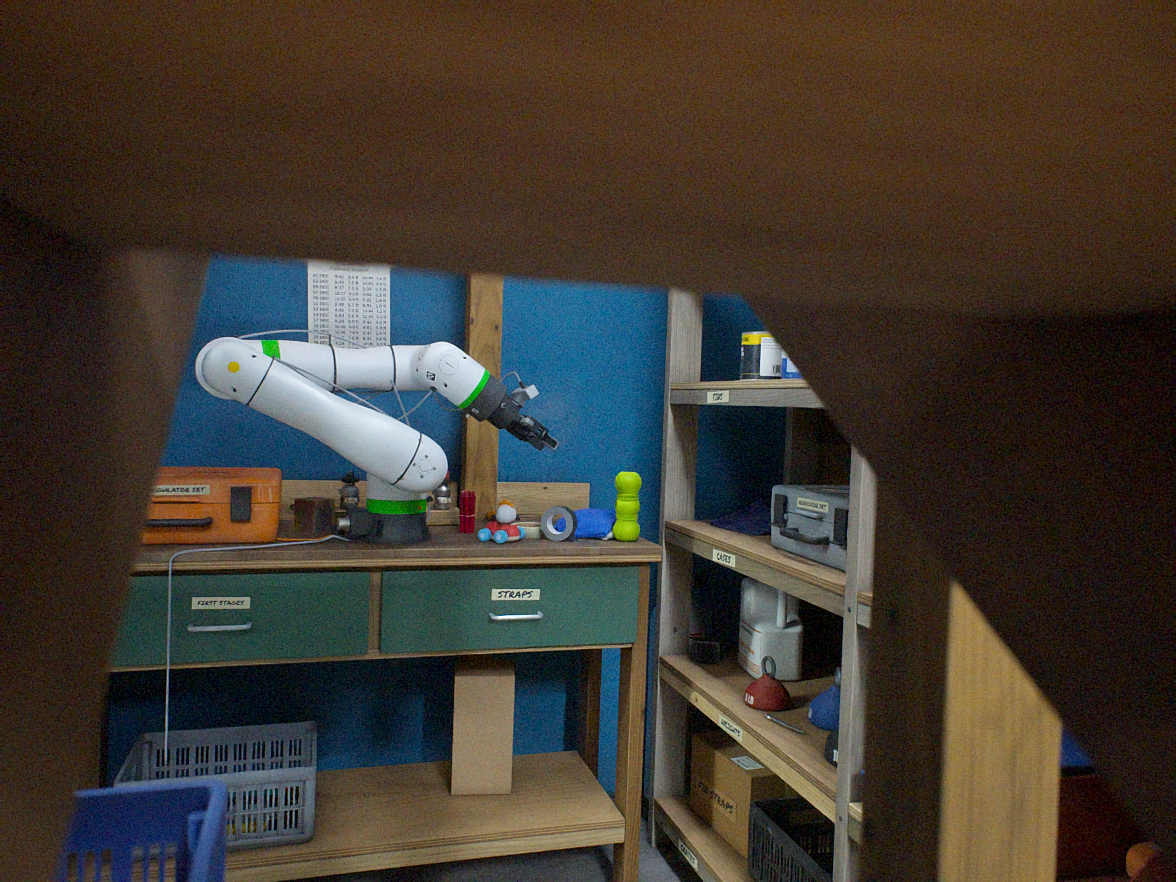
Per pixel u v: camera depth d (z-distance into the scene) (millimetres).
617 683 2784
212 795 677
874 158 151
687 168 161
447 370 1943
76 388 269
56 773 260
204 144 158
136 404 356
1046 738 595
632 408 2751
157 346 398
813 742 1873
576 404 2701
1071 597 383
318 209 209
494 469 2499
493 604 2048
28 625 230
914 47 105
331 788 2302
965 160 151
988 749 583
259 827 1986
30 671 233
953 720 575
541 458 2680
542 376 2668
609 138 145
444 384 1959
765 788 2174
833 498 1799
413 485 1880
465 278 2590
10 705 219
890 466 504
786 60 110
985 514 432
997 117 129
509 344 2636
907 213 192
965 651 575
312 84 125
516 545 2062
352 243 254
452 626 2024
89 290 282
